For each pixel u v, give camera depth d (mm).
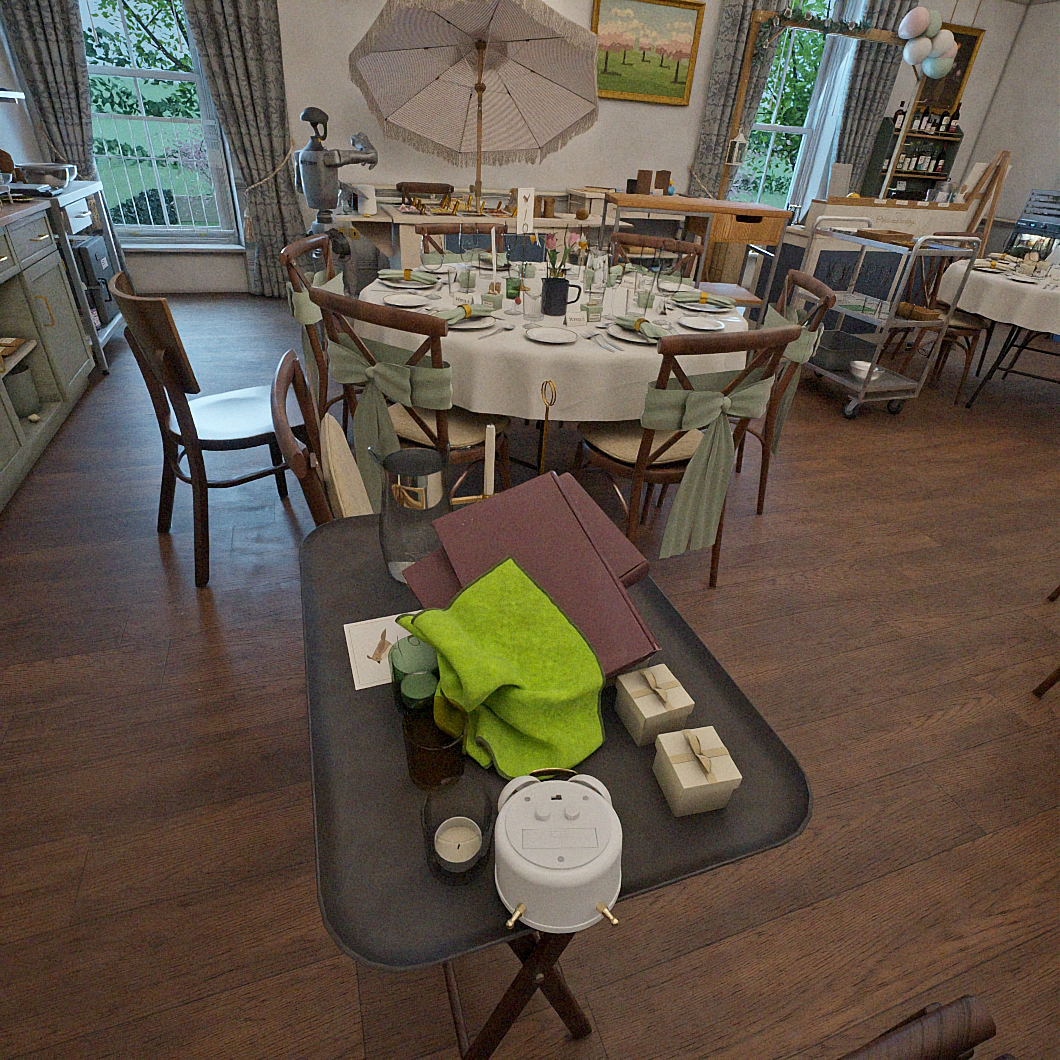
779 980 1115
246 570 2018
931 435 3395
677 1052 1017
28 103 4044
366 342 1742
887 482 2865
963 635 1968
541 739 576
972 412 3756
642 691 604
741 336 1525
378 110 4149
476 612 628
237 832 1283
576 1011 941
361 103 4631
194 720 1511
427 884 483
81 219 3178
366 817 527
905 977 1131
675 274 2960
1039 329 3242
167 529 2152
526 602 632
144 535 2146
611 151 5391
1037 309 3228
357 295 4347
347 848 503
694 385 1689
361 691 643
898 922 1212
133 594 1884
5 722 1470
